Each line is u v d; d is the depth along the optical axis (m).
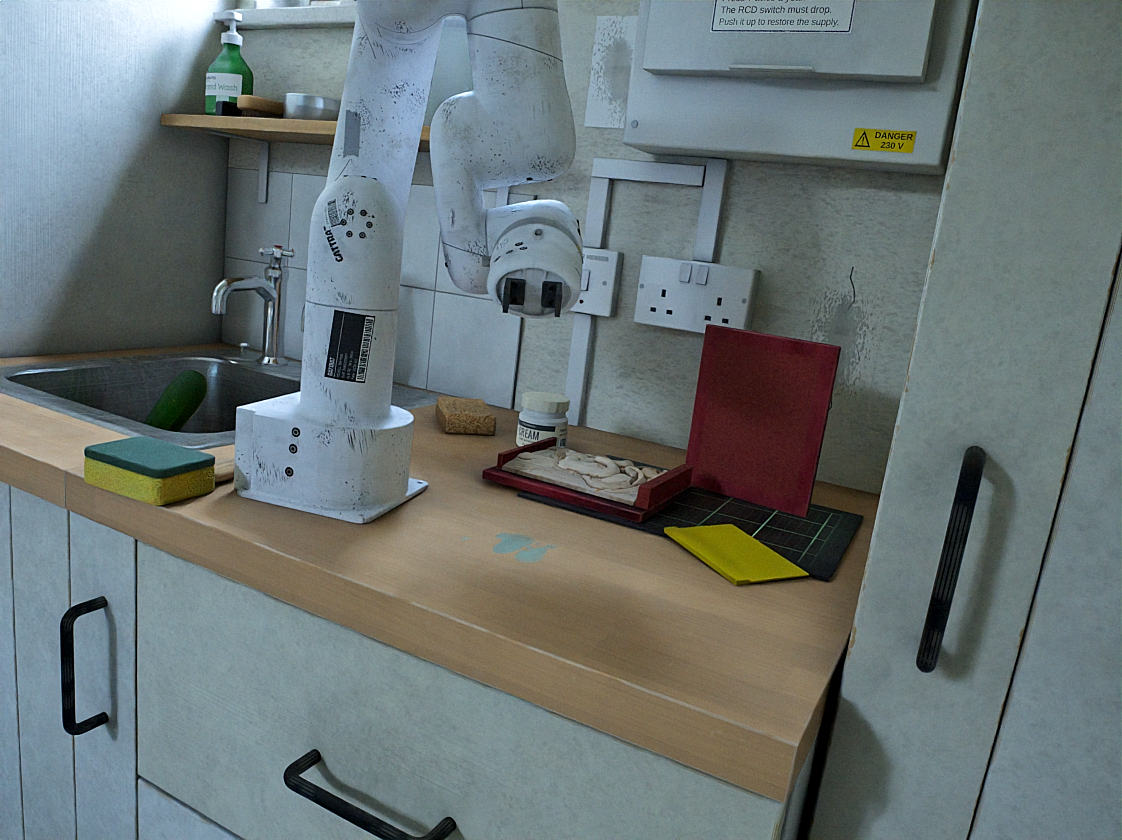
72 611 0.732
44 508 0.788
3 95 1.092
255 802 0.694
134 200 1.292
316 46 1.310
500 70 0.685
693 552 0.719
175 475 0.692
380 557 0.638
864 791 0.532
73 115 1.180
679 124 0.968
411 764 0.603
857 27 0.834
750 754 0.467
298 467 0.711
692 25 0.912
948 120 0.839
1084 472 0.450
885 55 0.826
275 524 0.677
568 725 0.534
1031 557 0.468
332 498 0.713
